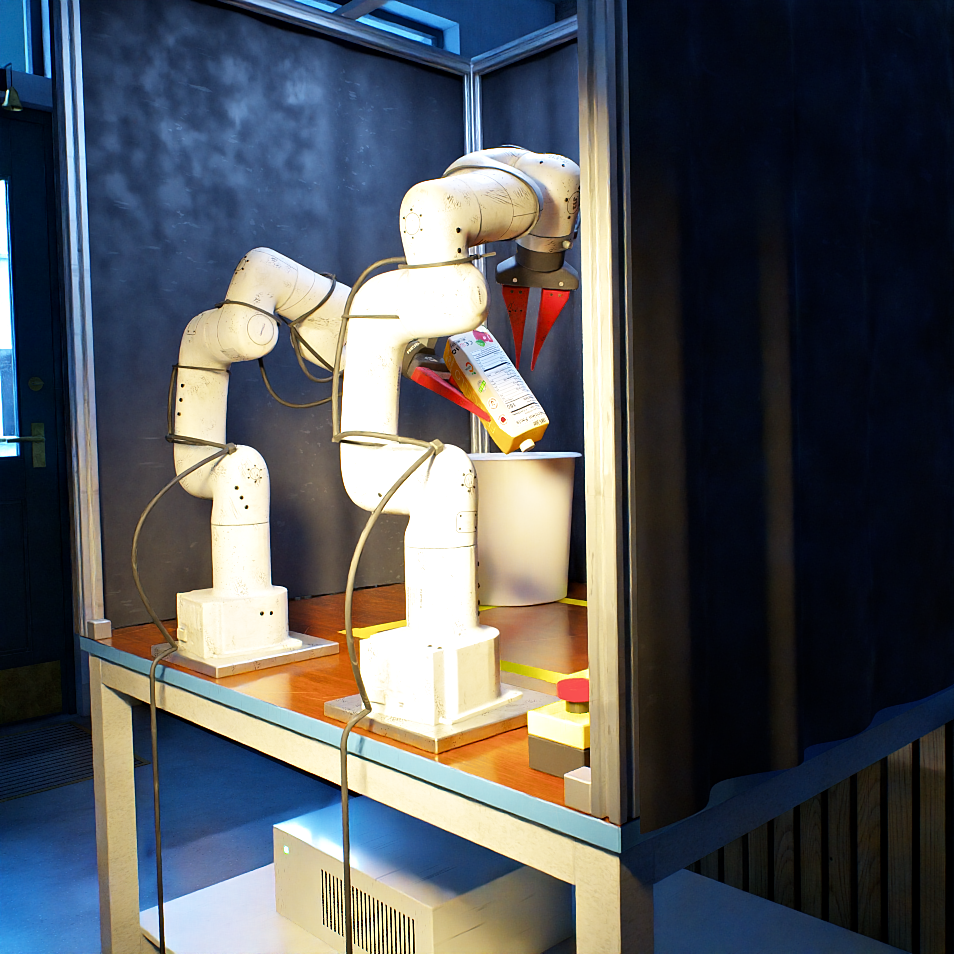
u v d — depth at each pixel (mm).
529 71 2027
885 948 1468
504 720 1013
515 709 1044
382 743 994
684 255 775
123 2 1612
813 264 934
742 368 858
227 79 1743
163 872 2308
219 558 1360
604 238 755
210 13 1723
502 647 1410
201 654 1320
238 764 3049
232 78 1749
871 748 1094
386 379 1136
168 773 2982
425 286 1047
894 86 1048
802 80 916
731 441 855
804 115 920
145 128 1642
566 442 2008
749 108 850
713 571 846
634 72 734
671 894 1651
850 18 960
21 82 3422
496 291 2127
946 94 1128
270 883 1725
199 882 2252
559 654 1359
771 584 878
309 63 1863
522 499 1705
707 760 816
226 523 1352
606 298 756
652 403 753
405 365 1505
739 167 848
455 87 2116
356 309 1119
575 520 1977
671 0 759
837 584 962
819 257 938
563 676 1237
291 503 1866
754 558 871
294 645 1373
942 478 1130
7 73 3391
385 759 990
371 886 1422
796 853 1743
